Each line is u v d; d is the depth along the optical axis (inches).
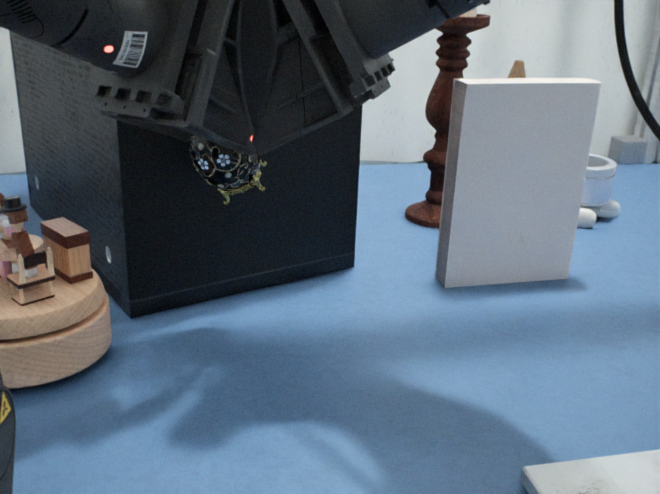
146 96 18.43
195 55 18.40
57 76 26.29
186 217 24.14
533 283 28.20
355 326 24.48
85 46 16.93
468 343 23.67
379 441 18.78
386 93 42.46
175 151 23.16
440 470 17.81
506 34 43.28
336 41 18.45
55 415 19.33
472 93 24.86
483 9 41.73
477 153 25.80
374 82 18.86
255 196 25.32
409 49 41.42
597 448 18.82
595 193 34.33
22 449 18.00
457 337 24.02
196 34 22.28
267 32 23.54
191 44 22.30
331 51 19.27
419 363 22.42
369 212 35.21
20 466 17.41
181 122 18.25
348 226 28.03
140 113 18.48
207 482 17.12
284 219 26.30
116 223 23.66
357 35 18.66
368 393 20.80
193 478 17.23
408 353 22.95
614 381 21.84
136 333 23.53
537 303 26.59
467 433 19.22
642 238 33.20
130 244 23.37
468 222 26.74
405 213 34.71
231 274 25.84
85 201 26.23
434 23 18.59
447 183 26.79
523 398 20.84
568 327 24.94
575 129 26.37
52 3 15.69
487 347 23.48
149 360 22.04
